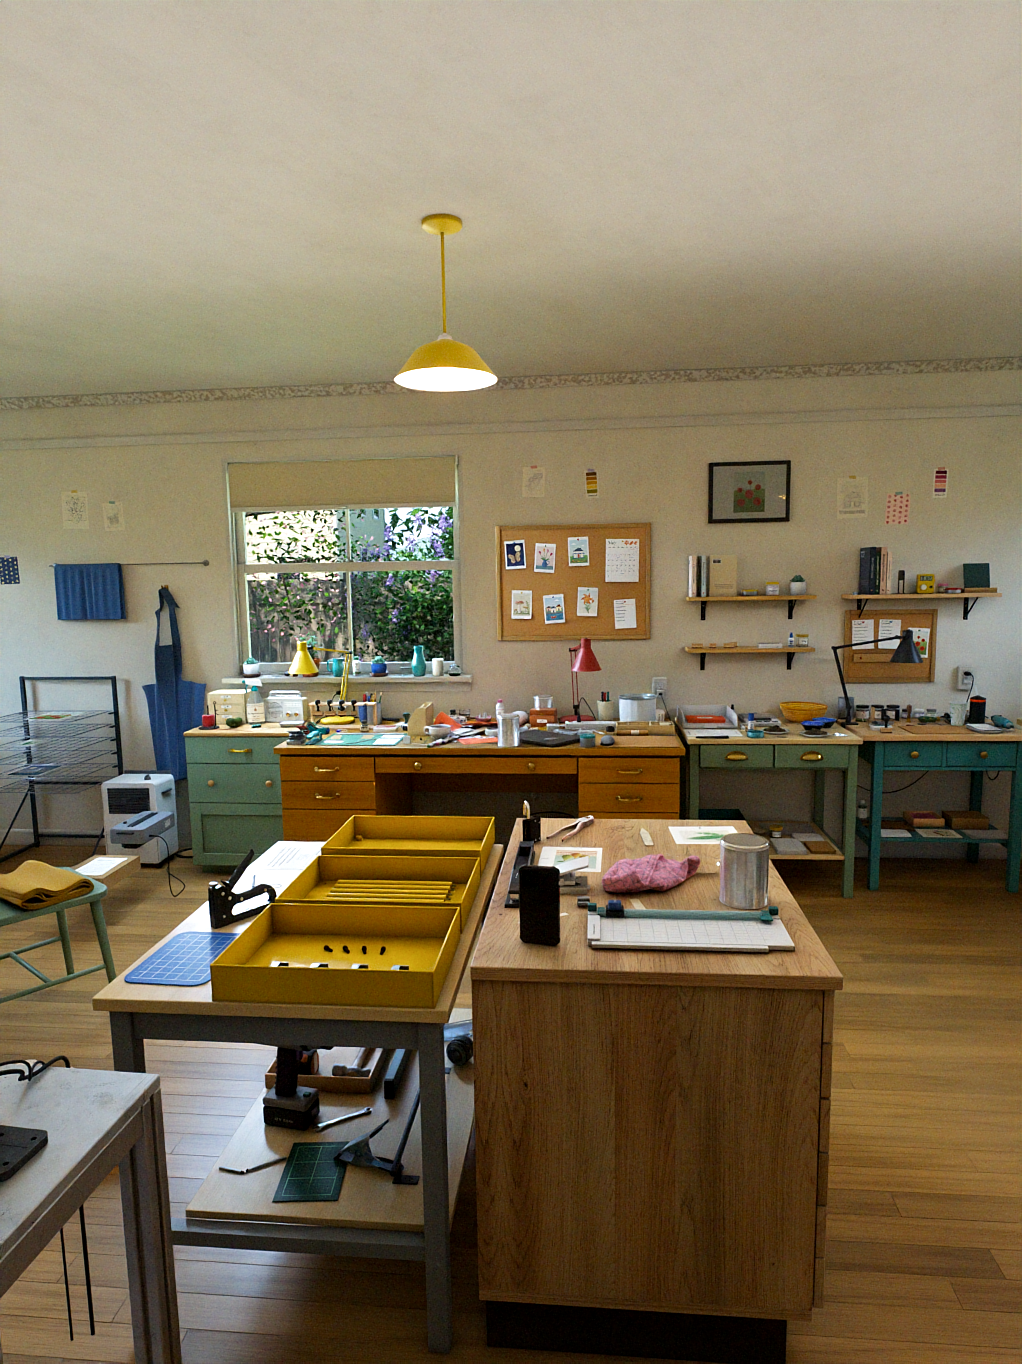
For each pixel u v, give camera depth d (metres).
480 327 3.428
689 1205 1.549
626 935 1.610
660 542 4.354
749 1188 1.534
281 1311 1.738
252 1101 2.447
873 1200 2.018
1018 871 3.910
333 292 2.980
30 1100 0.996
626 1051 1.523
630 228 2.474
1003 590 4.222
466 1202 2.036
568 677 4.489
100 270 2.729
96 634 4.714
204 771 4.256
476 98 1.789
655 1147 1.541
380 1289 1.789
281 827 4.263
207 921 1.942
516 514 4.407
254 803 4.255
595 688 4.483
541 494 4.381
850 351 3.896
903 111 1.865
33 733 4.471
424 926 1.827
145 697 4.734
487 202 2.287
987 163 2.110
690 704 4.445
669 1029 1.510
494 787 4.502
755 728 3.975
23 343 3.534
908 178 2.185
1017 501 4.163
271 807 4.246
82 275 2.770
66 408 4.566
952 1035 2.729
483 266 2.757
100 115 1.826
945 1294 1.750
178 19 1.519
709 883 1.906
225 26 1.541
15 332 3.378
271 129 1.897
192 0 1.470
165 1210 1.058
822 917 3.684
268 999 1.559
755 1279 1.556
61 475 4.617
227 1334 1.687
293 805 3.852
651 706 4.203
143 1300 1.052
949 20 1.557
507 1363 1.614
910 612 4.262
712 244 2.605
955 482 4.179
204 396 4.460
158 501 4.583
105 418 4.552
